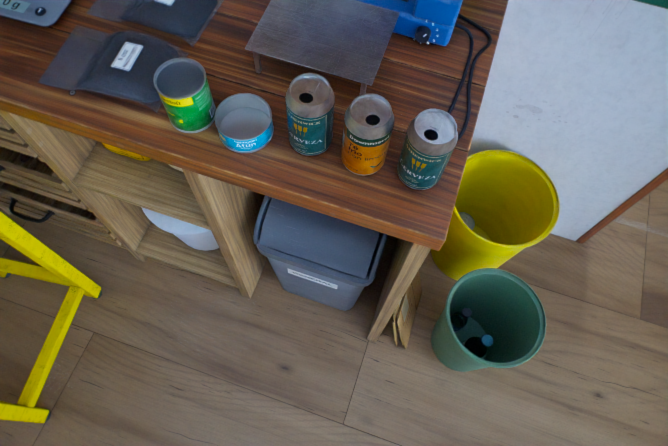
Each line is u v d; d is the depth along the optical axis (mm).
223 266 1513
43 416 1378
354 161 698
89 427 1407
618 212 1469
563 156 1341
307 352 1511
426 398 1466
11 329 1514
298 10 799
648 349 1546
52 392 1443
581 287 1623
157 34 842
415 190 731
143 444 1393
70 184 1144
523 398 1474
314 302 1577
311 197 722
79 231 1507
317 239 1155
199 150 749
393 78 817
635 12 928
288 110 665
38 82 792
